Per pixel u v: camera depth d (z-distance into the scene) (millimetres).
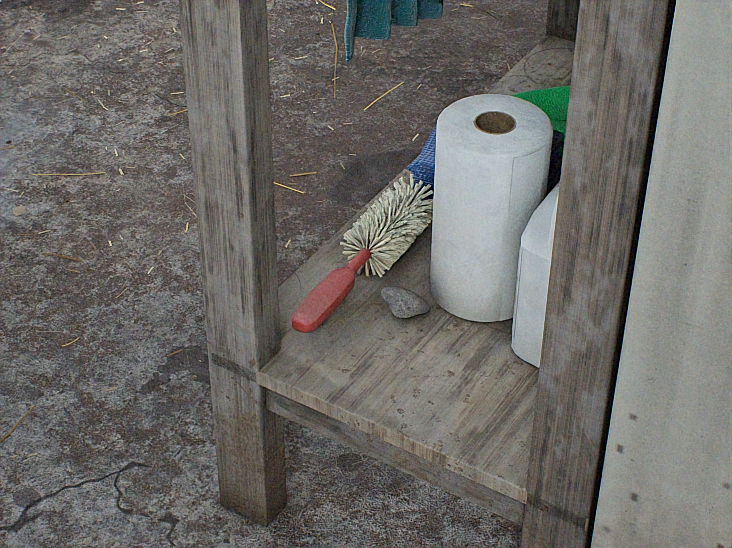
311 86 2524
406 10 1853
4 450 1838
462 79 2546
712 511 1250
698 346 1159
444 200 1569
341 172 2321
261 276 1511
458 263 1601
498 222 1552
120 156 2353
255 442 1654
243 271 1499
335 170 2326
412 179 1750
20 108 2463
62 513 1757
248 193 1431
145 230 2199
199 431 1866
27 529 1737
